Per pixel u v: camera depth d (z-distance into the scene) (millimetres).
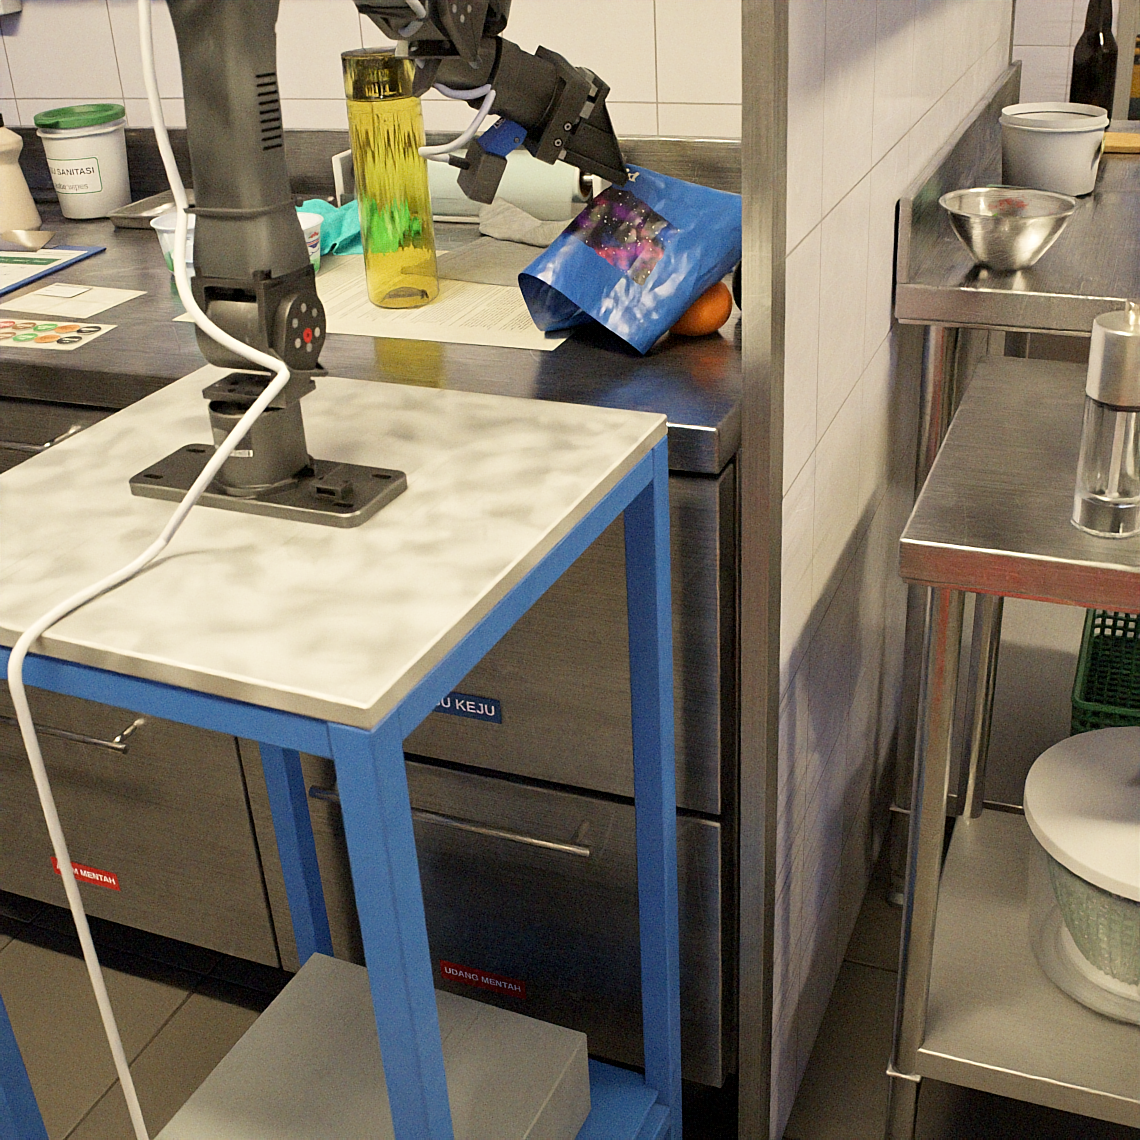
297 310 916
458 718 1350
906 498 1793
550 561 913
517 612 879
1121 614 2158
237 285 901
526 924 1440
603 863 1362
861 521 1513
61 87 2029
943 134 1702
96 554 902
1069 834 1322
